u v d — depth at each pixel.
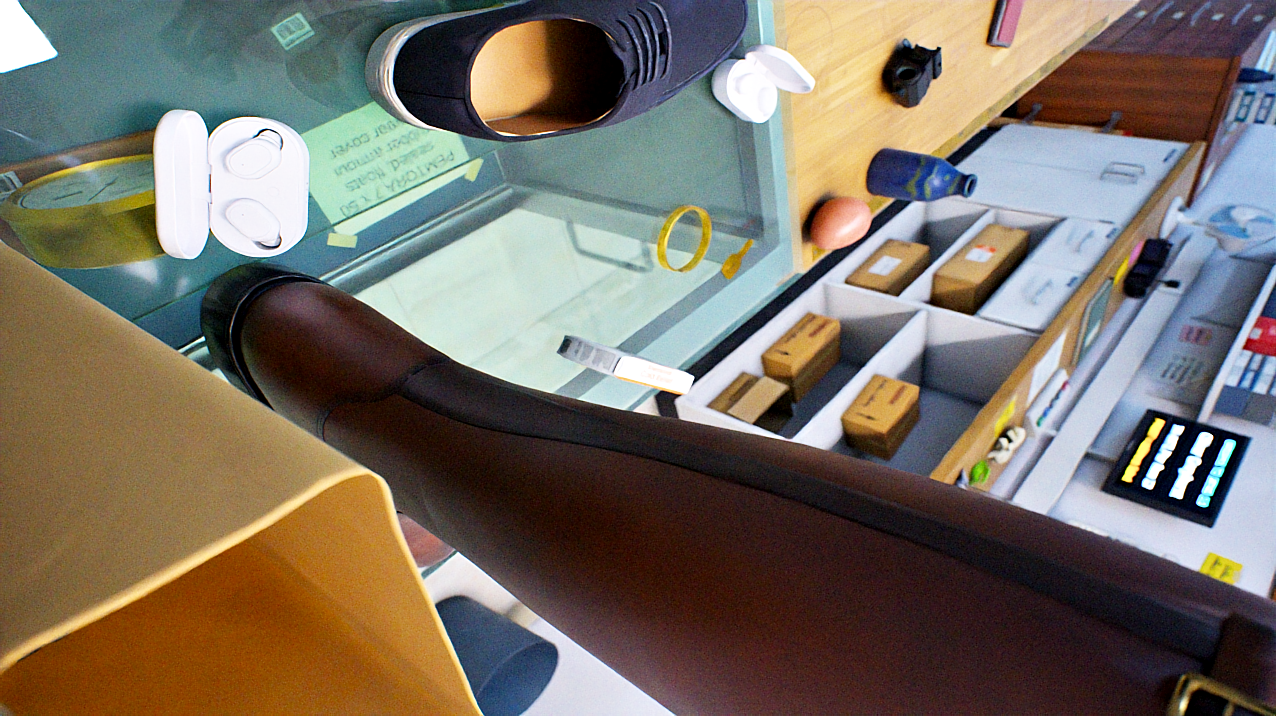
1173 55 3.239
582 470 0.249
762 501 0.207
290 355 0.352
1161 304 3.028
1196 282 3.157
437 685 0.253
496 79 0.445
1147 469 2.293
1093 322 2.600
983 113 1.172
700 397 2.432
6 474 0.171
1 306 0.247
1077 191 3.039
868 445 2.390
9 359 0.216
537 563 0.260
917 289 2.725
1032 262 2.688
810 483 0.206
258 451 0.172
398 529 0.179
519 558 0.269
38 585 0.141
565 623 0.270
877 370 2.434
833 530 0.193
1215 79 3.199
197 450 0.174
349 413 0.339
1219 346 2.833
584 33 0.492
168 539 0.150
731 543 0.204
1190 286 3.141
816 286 2.772
